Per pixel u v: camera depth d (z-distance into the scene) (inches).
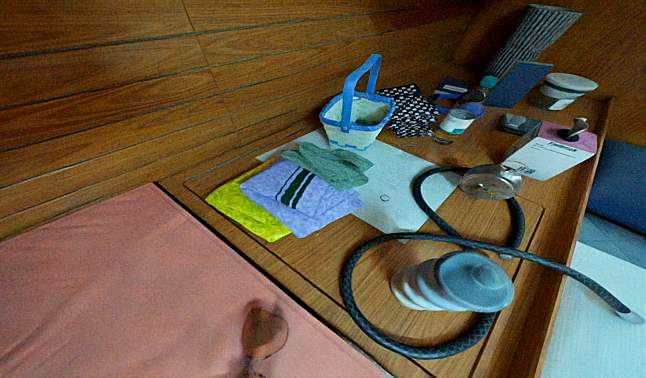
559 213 19.06
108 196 16.27
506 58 34.21
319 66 22.24
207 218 16.39
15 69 9.66
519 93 30.15
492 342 12.23
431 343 12.01
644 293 15.94
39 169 12.67
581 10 31.19
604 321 14.67
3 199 12.53
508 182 16.53
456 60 44.17
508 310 13.42
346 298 12.76
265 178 16.03
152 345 10.57
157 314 11.44
